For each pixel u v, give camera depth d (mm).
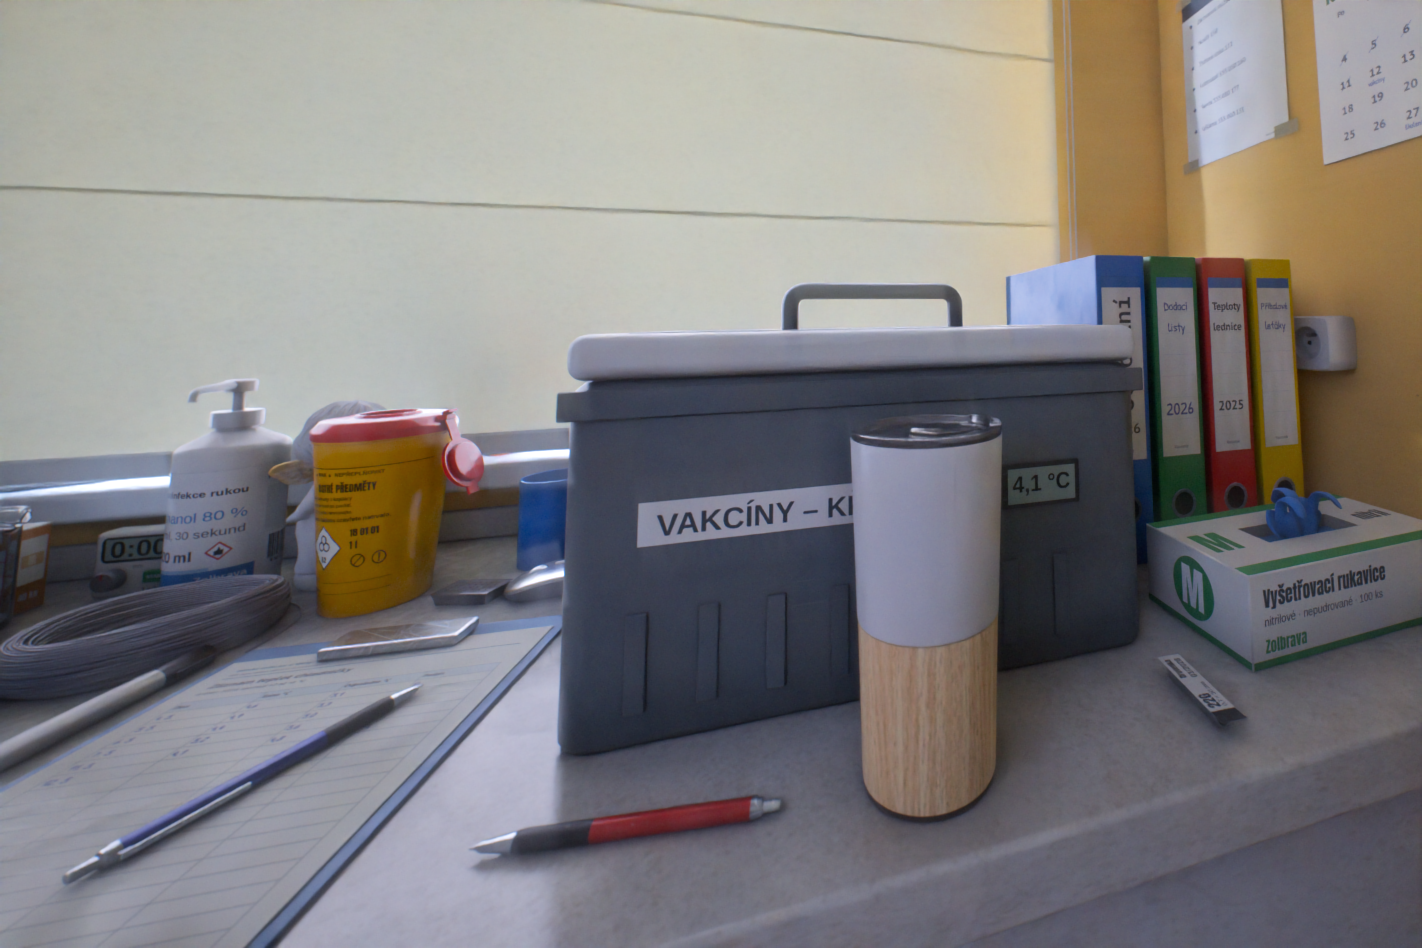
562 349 735
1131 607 448
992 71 945
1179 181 1008
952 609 297
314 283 669
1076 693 390
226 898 253
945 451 299
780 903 251
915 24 915
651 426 361
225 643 456
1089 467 446
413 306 694
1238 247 871
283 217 666
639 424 359
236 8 670
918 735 291
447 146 719
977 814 295
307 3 690
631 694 345
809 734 355
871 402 400
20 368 594
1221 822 310
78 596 561
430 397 692
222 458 540
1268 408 658
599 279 754
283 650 453
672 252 782
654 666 351
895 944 258
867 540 307
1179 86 1011
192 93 653
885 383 404
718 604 363
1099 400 453
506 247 727
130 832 278
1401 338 634
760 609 370
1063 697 386
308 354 662
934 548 296
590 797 310
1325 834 355
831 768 328
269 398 649
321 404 662
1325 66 726
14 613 523
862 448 311
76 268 612
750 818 292
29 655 400
